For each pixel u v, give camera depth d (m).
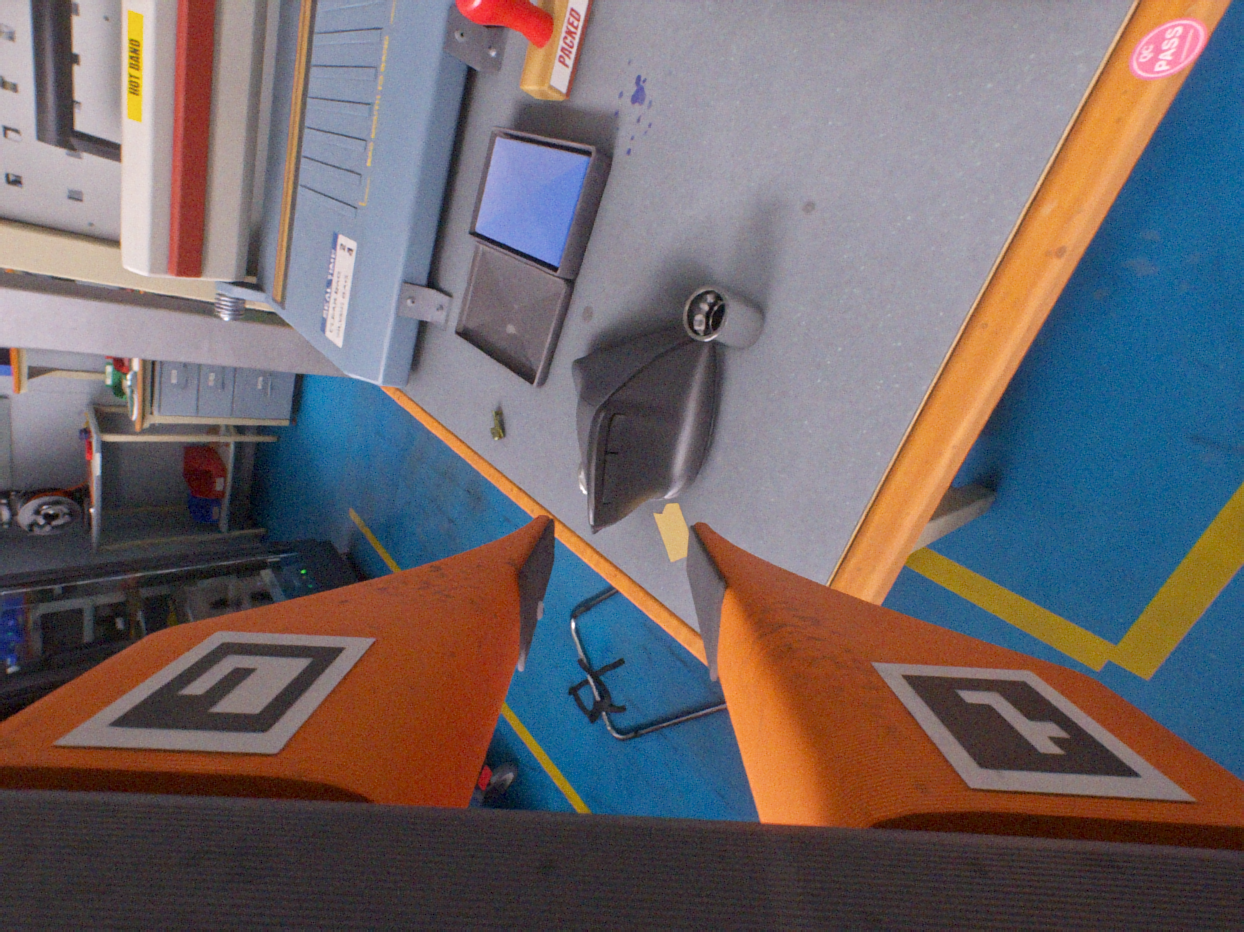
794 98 0.241
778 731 0.059
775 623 0.073
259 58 0.514
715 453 0.274
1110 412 0.803
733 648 0.082
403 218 0.410
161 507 3.455
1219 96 0.724
